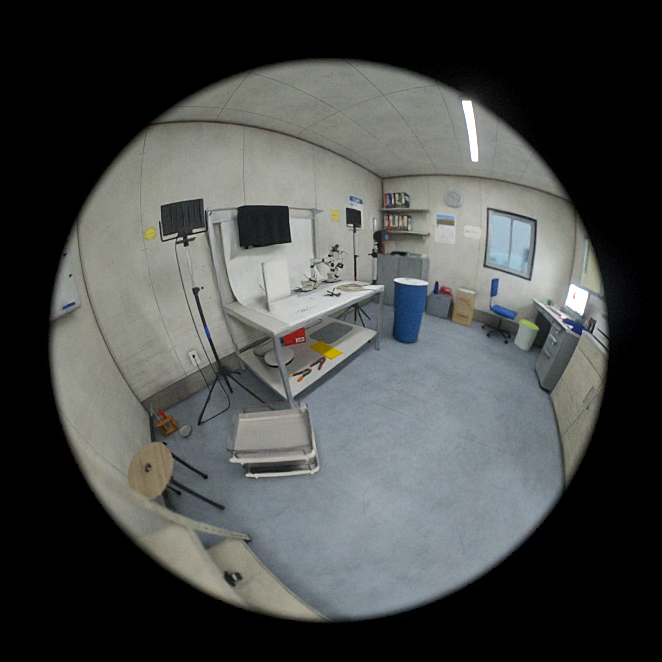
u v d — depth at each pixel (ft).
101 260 1.621
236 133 2.562
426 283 5.882
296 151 4.190
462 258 7.534
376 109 2.255
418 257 8.156
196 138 1.917
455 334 7.077
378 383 4.905
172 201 2.501
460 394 4.110
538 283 4.788
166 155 1.662
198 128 1.738
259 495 2.347
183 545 0.546
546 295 4.599
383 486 2.471
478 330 7.312
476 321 8.266
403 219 8.187
